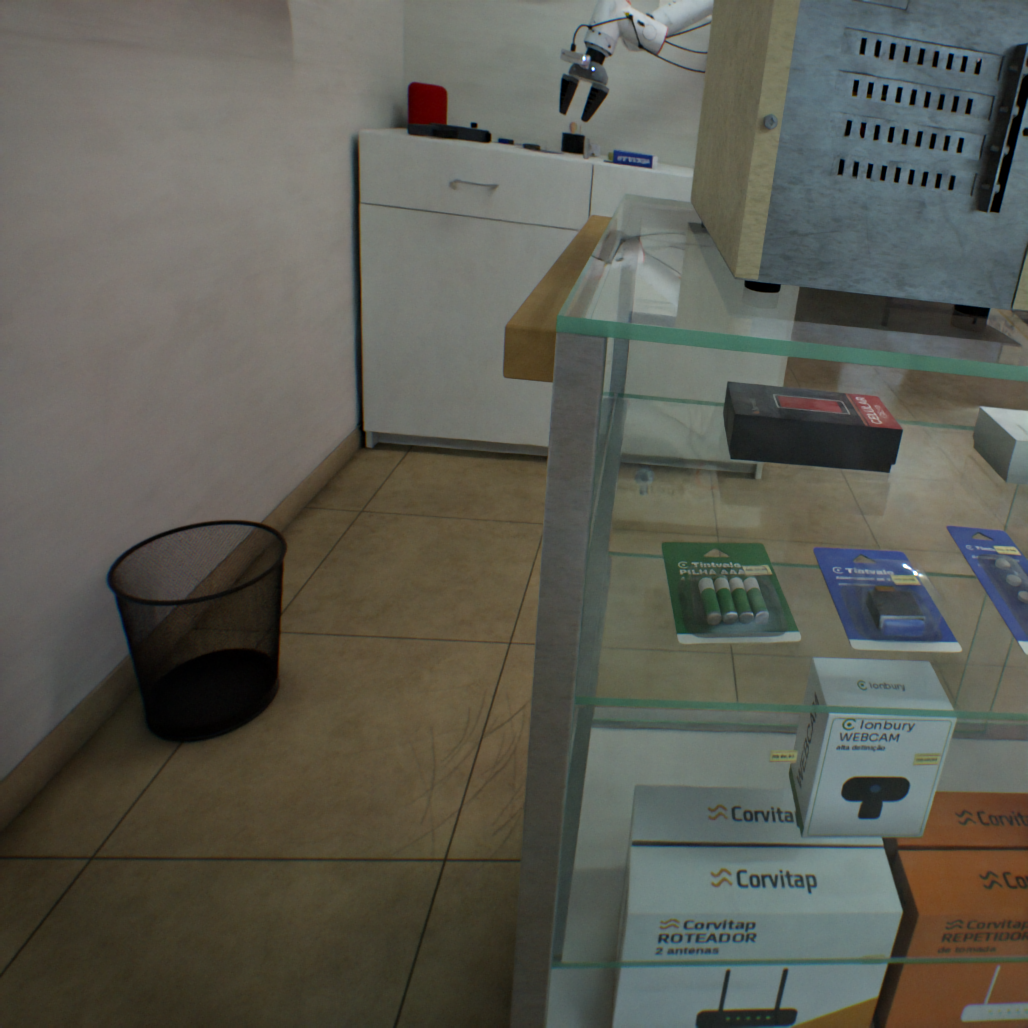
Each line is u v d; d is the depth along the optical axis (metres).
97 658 1.134
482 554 1.715
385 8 1.983
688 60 2.233
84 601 1.094
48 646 1.033
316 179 1.689
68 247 0.994
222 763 1.117
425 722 1.242
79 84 0.984
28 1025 0.793
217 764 1.115
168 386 1.236
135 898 0.925
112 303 1.087
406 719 1.242
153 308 1.178
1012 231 0.415
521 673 1.378
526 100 2.222
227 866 0.977
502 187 1.916
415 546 1.707
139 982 0.843
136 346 1.148
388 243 1.931
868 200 0.398
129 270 1.115
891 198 0.399
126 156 1.084
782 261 0.402
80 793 1.042
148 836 0.999
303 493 1.776
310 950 0.898
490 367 2.067
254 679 1.271
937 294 0.421
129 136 1.086
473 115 2.221
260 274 1.490
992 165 0.396
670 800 0.735
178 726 1.132
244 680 1.265
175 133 1.187
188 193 1.236
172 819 1.026
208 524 1.229
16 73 0.888
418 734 1.217
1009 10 0.376
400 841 1.042
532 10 2.146
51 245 0.966
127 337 1.126
